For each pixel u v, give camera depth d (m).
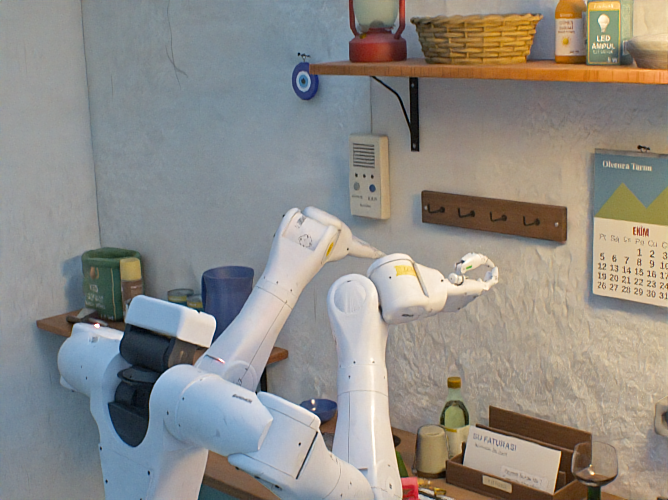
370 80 2.460
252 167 2.798
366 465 1.640
